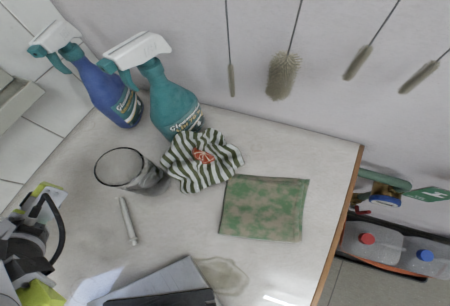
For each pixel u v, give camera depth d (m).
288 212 0.390
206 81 0.429
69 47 0.299
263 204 0.400
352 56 0.265
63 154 0.469
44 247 0.208
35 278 0.157
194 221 0.394
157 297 0.316
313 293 0.332
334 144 0.460
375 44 0.238
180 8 0.277
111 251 0.372
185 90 0.369
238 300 0.332
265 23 0.261
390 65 0.257
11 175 0.401
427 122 0.328
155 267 0.358
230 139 0.474
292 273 0.348
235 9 0.255
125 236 0.384
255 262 0.359
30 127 0.403
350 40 0.245
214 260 0.362
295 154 0.452
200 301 0.313
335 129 0.441
